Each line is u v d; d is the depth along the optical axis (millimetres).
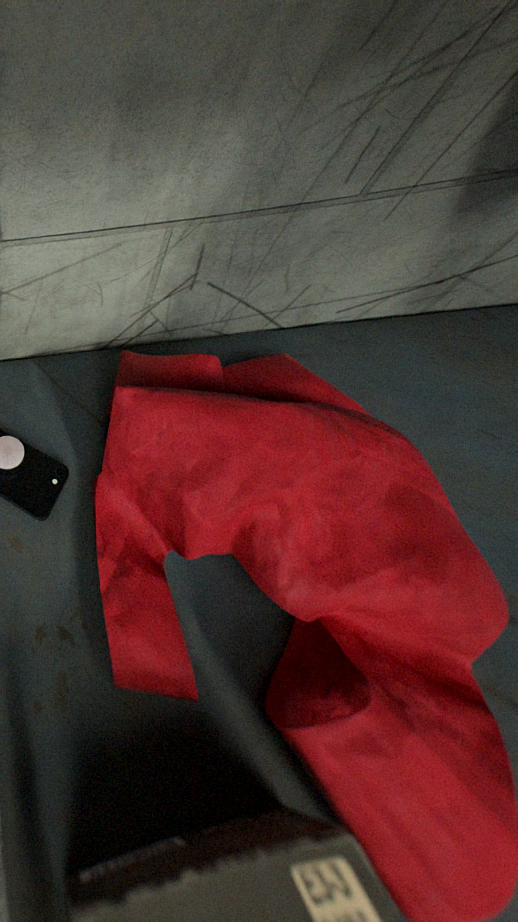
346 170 392
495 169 414
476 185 423
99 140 341
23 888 229
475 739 252
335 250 460
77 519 356
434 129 377
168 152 356
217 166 371
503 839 225
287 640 291
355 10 307
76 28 288
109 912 186
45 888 228
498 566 327
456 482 373
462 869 215
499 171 416
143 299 481
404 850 219
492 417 421
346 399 413
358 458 317
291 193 401
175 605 306
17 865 233
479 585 281
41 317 485
